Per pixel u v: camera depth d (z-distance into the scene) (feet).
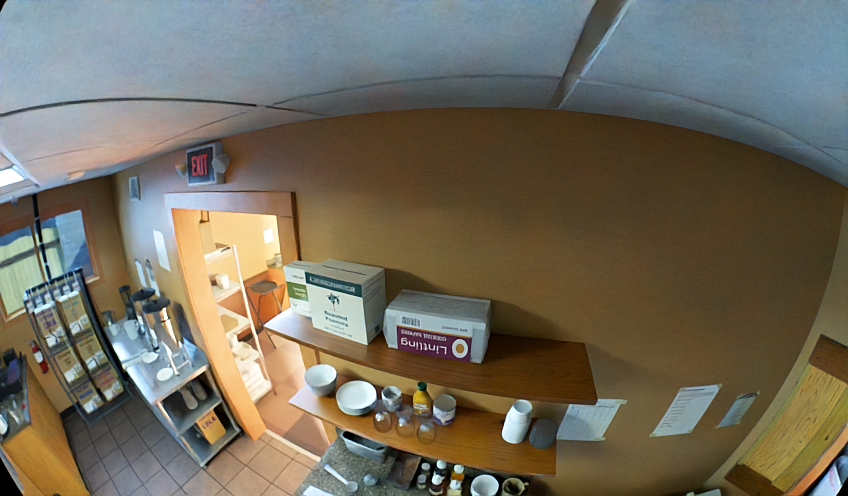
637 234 2.023
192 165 3.386
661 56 0.657
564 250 2.265
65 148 0.995
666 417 2.240
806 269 1.258
